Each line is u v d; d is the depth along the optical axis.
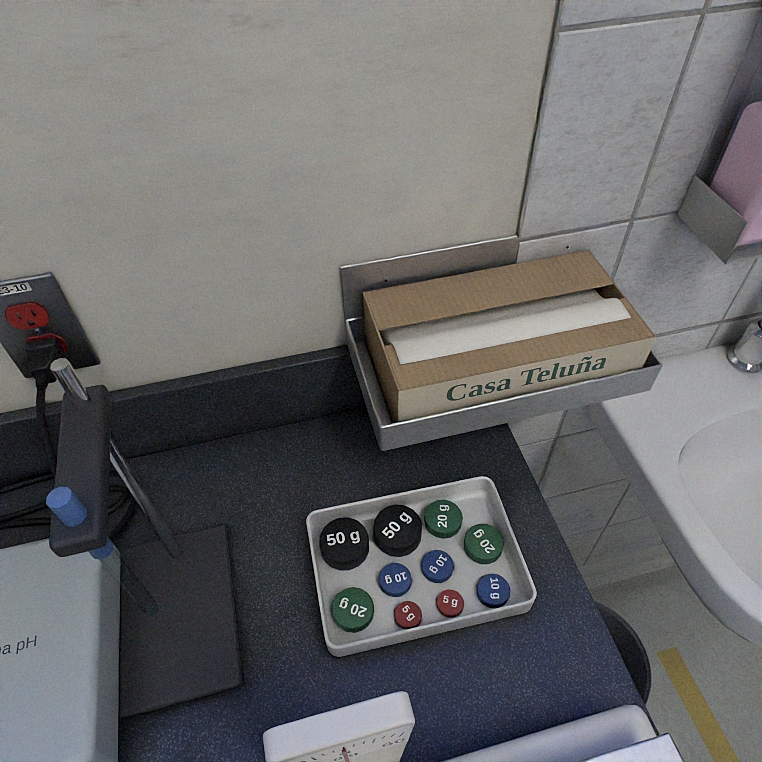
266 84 0.459
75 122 0.445
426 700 0.543
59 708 0.479
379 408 0.622
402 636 0.557
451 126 0.523
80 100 0.435
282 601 0.601
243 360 0.667
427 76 0.486
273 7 0.423
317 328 0.660
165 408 0.666
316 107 0.482
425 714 0.536
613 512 1.248
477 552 0.612
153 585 0.597
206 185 0.507
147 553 0.619
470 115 0.520
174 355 0.637
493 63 0.492
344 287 0.620
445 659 0.564
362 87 0.479
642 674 1.165
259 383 0.674
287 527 0.652
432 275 0.638
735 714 1.335
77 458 0.401
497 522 0.646
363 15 0.441
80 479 0.390
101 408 0.428
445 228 0.603
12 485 0.683
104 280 0.549
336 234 0.576
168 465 0.705
